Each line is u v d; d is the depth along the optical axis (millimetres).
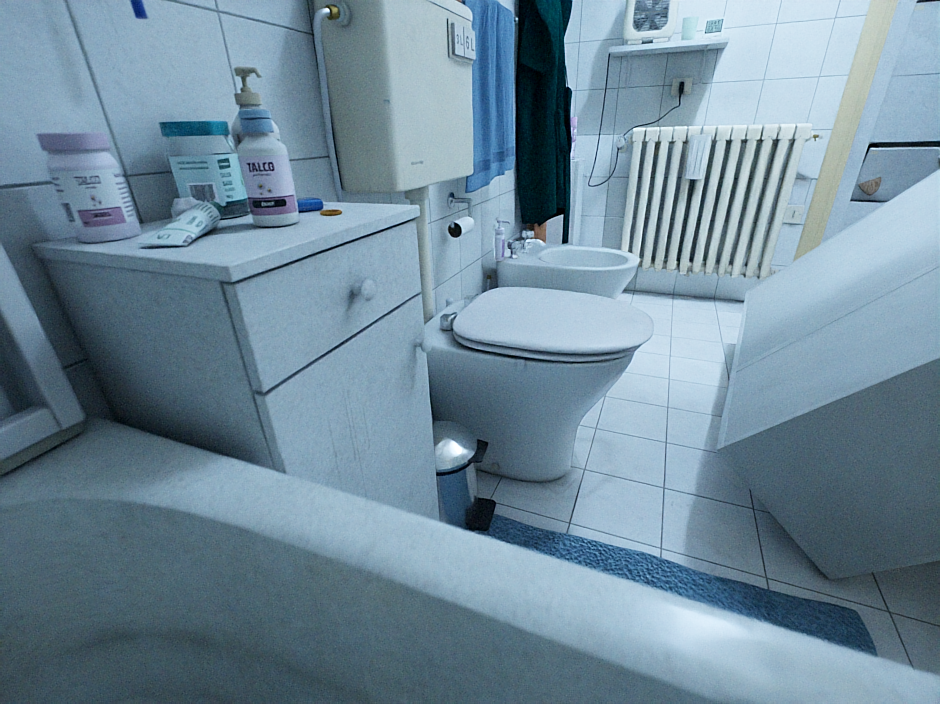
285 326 470
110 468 446
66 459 461
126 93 559
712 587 910
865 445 799
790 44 1910
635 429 1413
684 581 925
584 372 961
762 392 1013
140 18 516
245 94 616
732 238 2178
